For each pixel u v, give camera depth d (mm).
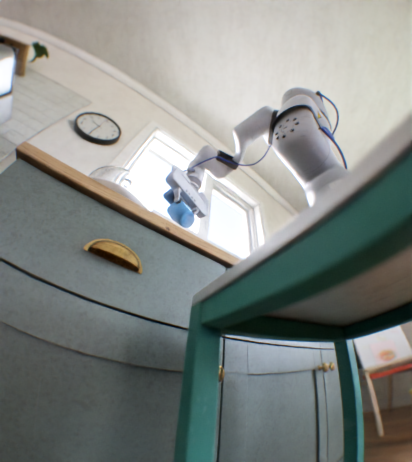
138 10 966
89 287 237
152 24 1081
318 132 279
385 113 1401
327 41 1047
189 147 1563
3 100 368
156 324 276
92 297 234
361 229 73
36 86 756
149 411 204
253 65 1345
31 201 225
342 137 1746
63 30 976
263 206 2000
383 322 250
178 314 310
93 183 301
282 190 2444
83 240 261
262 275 131
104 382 193
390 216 61
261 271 134
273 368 385
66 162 748
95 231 281
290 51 1195
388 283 161
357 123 1581
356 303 209
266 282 124
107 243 265
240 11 981
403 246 66
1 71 279
